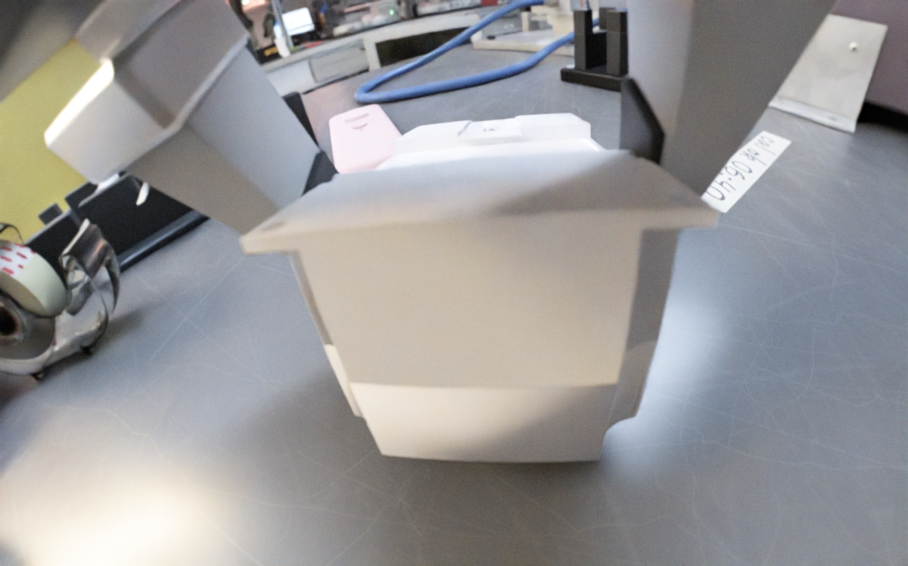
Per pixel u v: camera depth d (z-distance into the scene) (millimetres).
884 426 52
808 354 72
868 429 53
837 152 147
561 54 376
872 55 142
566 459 53
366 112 183
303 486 72
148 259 170
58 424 89
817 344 73
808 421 60
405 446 56
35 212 588
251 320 118
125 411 92
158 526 64
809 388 65
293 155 58
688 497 57
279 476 75
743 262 101
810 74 187
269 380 97
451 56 457
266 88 52
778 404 66
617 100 230
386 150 139
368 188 51
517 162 53
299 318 115
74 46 619
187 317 125
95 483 72
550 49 349
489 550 58
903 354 61
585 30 238
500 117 226
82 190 195
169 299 136
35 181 581
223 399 93
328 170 65
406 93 294
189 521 66
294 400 91
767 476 55
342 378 62
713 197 129
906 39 121
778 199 122
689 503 57
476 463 73
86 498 68
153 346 115
